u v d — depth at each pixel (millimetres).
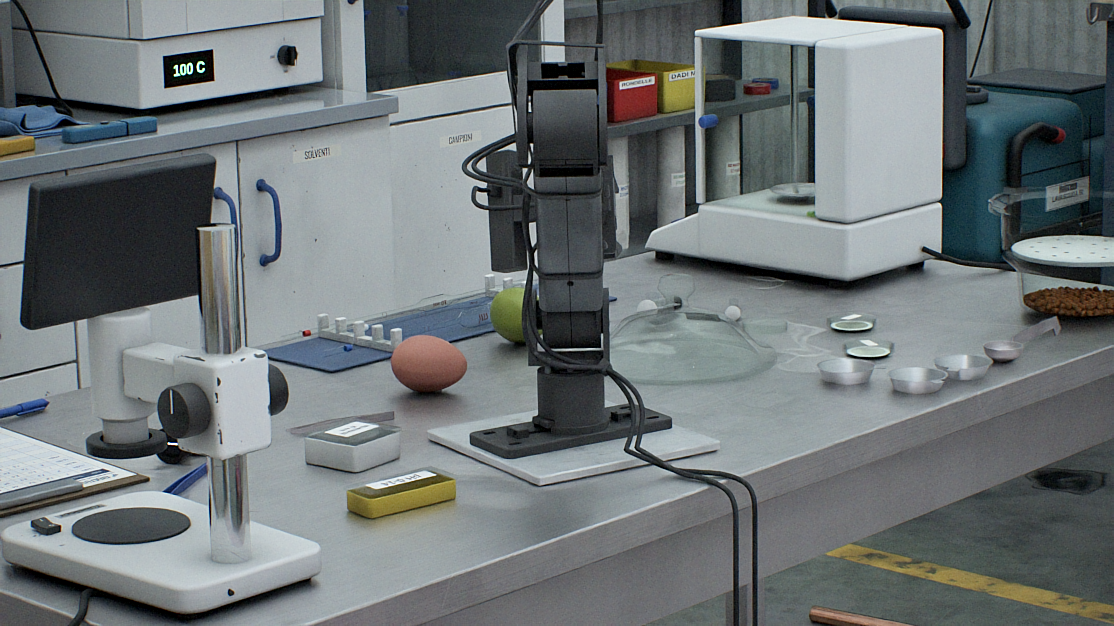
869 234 3188
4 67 4452
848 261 3167
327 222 4512
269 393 2086
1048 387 2791
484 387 2755
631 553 2380
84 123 4282
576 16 5364
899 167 3215
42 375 4111
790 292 3177
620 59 5907
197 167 2159
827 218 3176
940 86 3256
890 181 3205
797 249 3215
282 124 4377
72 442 2574
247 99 4564
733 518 2373
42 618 2096
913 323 3002
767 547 2530
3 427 2619
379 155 4580
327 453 2464
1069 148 6289
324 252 4517
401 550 2217
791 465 2472
